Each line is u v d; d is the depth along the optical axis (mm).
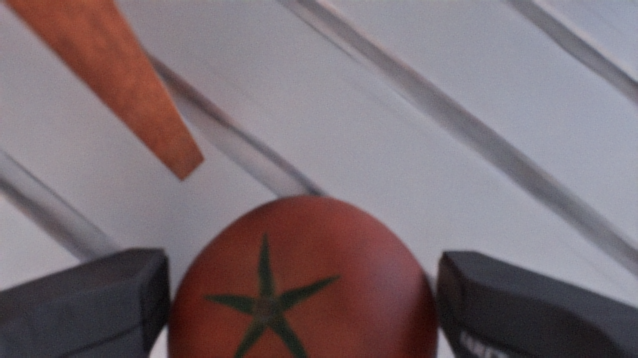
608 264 163
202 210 154
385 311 99
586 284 161
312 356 95
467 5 175
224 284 106
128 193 153
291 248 105
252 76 163
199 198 155
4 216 148
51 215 161
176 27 163
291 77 164
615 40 178
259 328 100
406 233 159
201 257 114
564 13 178
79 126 155
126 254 113
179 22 164
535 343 90
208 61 163
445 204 162
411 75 171
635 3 181
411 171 162
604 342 75
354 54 180
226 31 165
